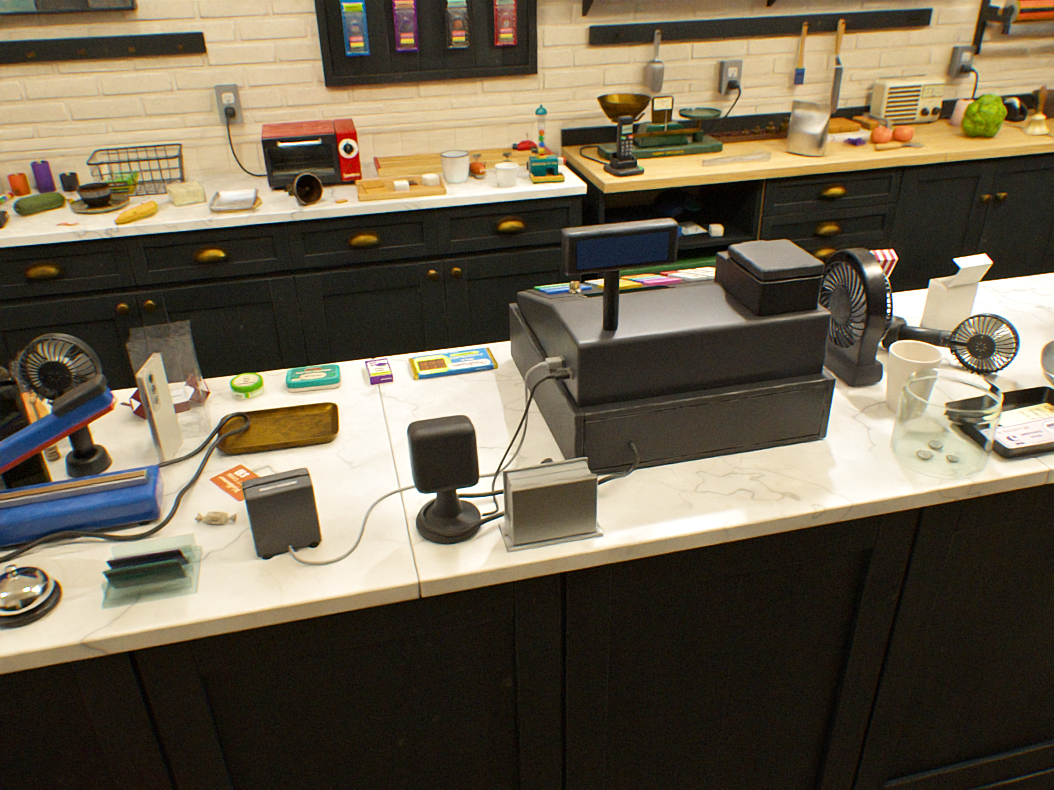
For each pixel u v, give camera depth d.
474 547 1.147
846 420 1.408
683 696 1.389
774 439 1.332
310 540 1.148
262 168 2.870
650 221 1.179
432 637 1.201
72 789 1.174
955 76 3.265
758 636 1.364
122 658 1.075
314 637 1.133
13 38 2.534
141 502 1.180
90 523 1.173
